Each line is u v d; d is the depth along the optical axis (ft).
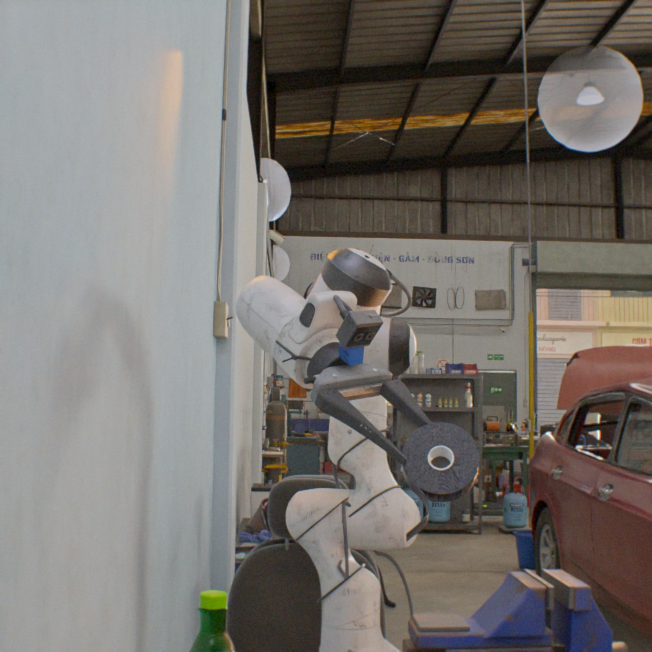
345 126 49.074
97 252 3.668
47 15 2.786
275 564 8.041
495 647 3.536
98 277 3.699
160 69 5.266
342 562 4.935
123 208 4.223
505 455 28.840
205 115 8.091
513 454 28.852
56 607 3.034
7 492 2.495
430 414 28.414
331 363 3.279
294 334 3.369
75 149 3.238
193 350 7.507
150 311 5.127
